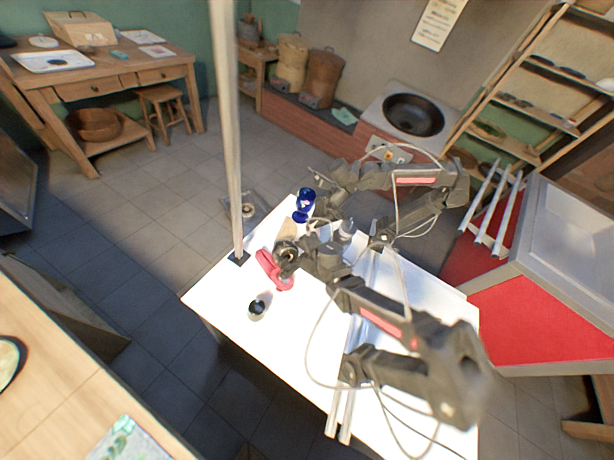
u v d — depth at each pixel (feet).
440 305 2.728
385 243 1.303
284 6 8.434
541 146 7.010
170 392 3.758
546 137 6.927
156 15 6.647
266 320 2.154
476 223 6.817
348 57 8.362
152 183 6.285
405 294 1.123
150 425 1.599
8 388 1.548
